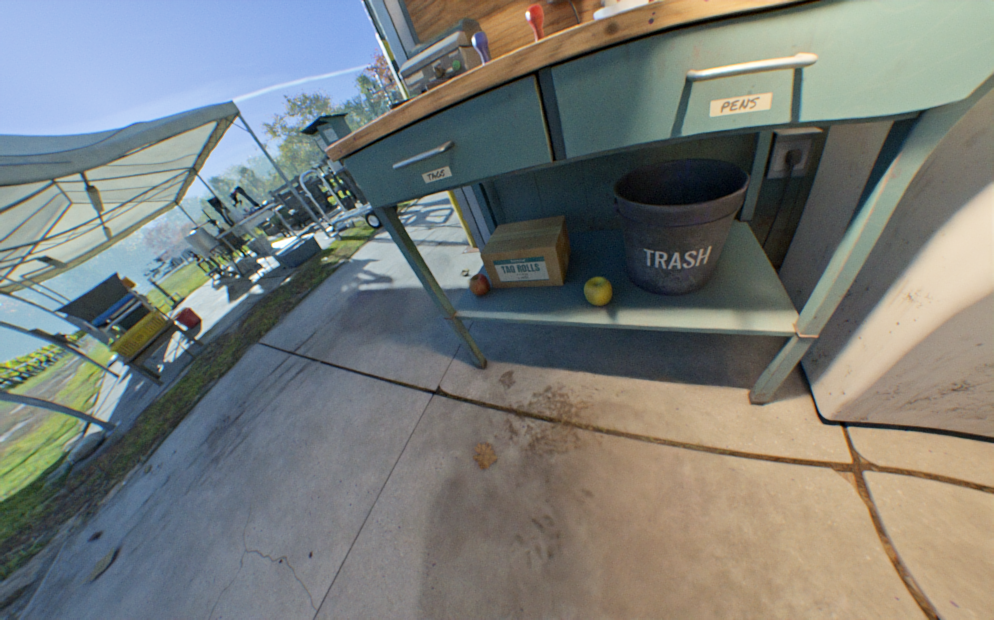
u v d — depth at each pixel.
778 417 0.616
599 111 0.331
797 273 0.686
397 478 0.850
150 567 0.800
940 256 0.278
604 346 0.978
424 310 1.563
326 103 11.131
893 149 0.231
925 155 0.216
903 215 0.331
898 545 0.357
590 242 0.954
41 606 0.821
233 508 0.932
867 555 0.365
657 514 0.573
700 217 0.476
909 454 0.430
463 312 0.891
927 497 0.380
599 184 0.930
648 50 0.266
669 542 0.526
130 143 1.969
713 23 0.225
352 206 4.682
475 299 0.924
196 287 6.623
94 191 2.156
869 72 0.192
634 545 0.545
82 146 1.999
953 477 0.386
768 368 0.581
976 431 0.387
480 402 0.980
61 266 2.318
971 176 0.247
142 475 1.275
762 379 0.608
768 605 0.380
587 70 0.302
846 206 0.472
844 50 0.190
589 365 0.941
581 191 0.971
